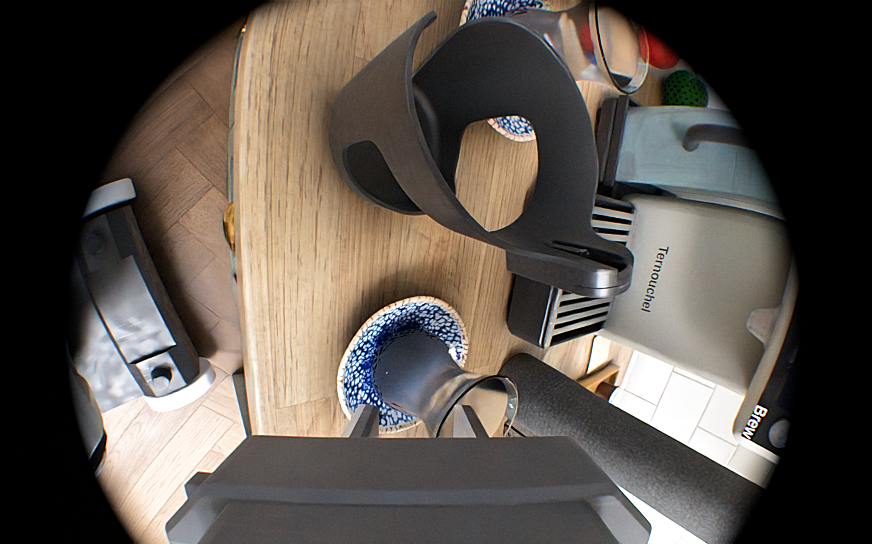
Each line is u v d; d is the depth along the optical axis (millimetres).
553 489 66
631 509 68
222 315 957
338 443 82
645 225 294
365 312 219
